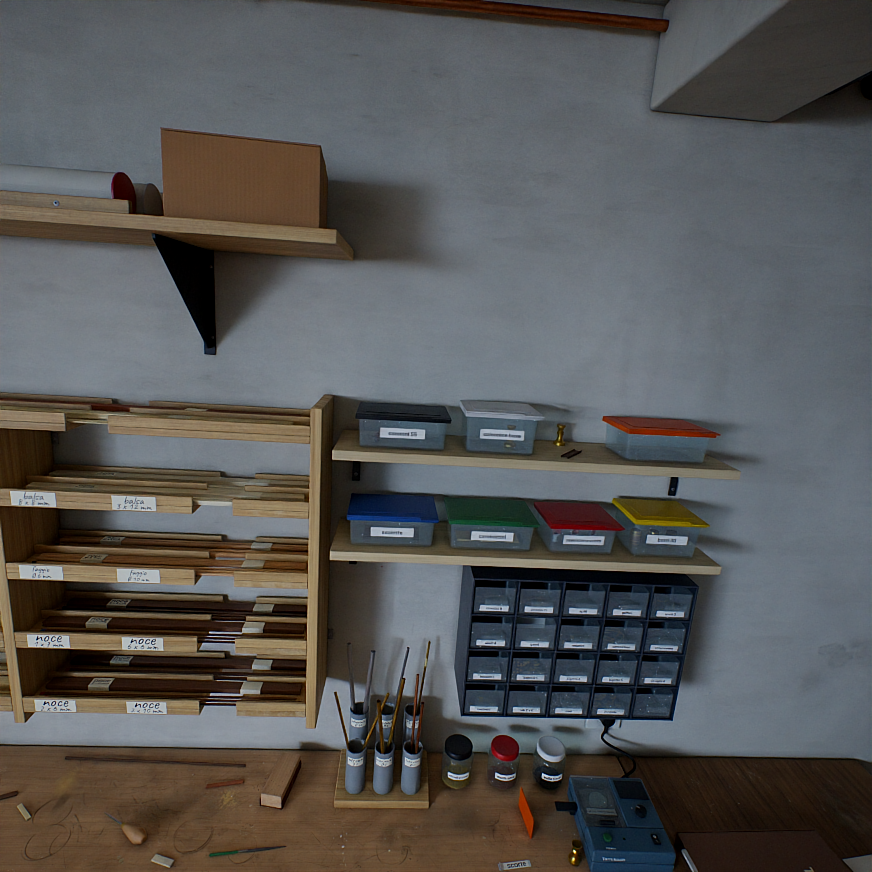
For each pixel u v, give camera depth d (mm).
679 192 1011
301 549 1099
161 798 1104
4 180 757
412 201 992
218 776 1164
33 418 891
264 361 1045
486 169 985
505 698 1072
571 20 908
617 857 1001
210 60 924
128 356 1031
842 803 1202
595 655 1069
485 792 1169
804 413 1124
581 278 1038
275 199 777
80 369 1032
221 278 1006
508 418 943
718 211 1022
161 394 1050
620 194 1007
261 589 1155
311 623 1002
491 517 1003
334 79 940
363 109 953
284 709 1042
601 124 978
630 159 994
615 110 973
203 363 1040
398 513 991
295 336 1037
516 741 1201
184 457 1081
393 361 1057
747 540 1185
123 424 901
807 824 1145
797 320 1078
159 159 955
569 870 1015
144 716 1212
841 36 692
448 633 1202
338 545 986
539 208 1005
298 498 993
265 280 1011
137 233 794
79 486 977
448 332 1050
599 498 1145
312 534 962
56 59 913
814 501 1171
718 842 1053
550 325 1056
